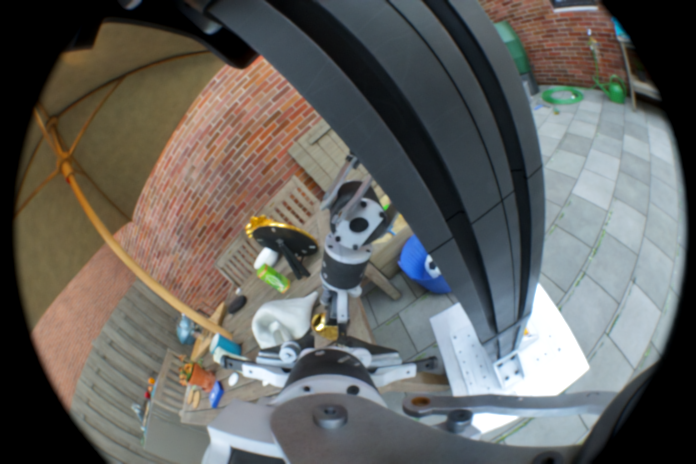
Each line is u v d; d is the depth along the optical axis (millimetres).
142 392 724
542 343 228
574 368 129
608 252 328
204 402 417
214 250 1915
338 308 214
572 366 136
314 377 69
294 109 1517
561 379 139
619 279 224
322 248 628
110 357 616
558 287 511
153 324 1547
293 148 1627
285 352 119
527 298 102
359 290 239
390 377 113
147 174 890
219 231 1840
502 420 175
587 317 313
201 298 2151
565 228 608
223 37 75
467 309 93
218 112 1342
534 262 78
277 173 1742
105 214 671
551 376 164
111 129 411
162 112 681
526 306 111
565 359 161
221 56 72
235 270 1550
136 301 1463
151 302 1721
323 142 1646
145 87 461
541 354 214
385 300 1227
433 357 130
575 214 579
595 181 498
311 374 72
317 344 354
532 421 230
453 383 322
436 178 60
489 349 165
